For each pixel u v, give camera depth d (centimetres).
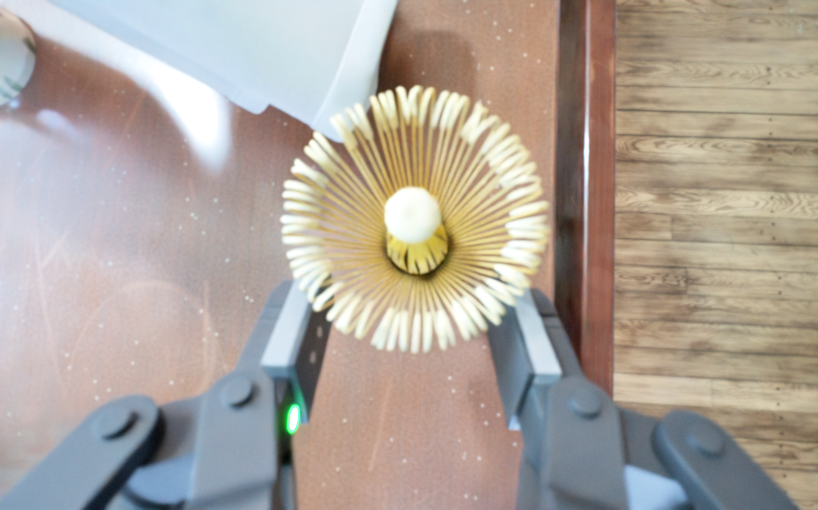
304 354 7.9
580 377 7.7
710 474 5.7
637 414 7.0
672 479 6.1
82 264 19.1
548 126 18.7
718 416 86.5
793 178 90.0
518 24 19.2
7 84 19.3
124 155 19.5
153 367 18.6
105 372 18.7
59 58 20.1
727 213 90.0
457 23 19.3
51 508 5.0
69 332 18.9
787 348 87.1
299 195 7.9
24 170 19.7
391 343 7.7
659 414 87.1
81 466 5.5
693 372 87.5
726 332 87.9
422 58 19.3
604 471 5.7
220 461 5.6
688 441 6.1
